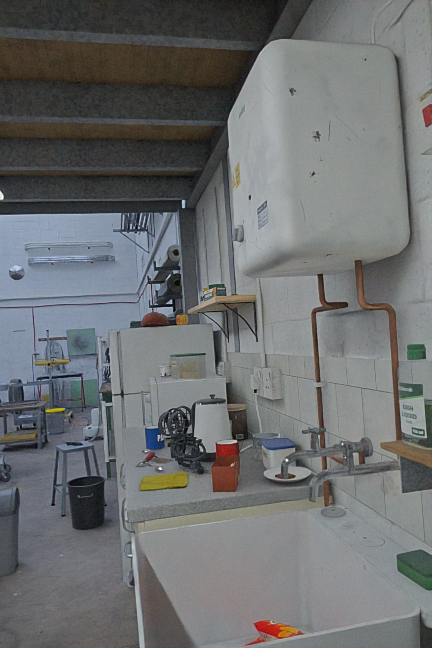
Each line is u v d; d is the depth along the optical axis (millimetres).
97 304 11899
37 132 2611
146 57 1994
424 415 884
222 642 1315
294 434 1776
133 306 12067
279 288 1873
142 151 2787
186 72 2125
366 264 1220
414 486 945
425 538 1033
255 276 1228
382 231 980
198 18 1636
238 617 1332
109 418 6931
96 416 7340
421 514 1042
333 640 822
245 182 1127
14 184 3217
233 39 1657
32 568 3117
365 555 1090
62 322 11721
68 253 11815
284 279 1813
